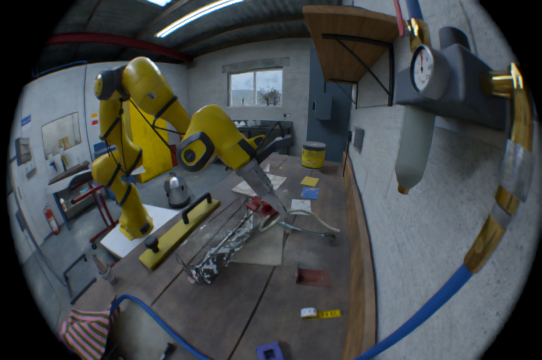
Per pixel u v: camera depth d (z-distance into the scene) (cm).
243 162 39.5
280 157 130.8
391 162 32.7
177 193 198.0
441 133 13.8
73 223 121.9
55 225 81.5
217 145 37.7
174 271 35.3
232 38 283.9
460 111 6.4
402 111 26.4
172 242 43.1
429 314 5.8
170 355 14.7
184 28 205.7
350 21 21.1
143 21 131.0
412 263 16.5
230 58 312.8
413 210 20.3
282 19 198.0
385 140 37.8
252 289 33.9
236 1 114.1
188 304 27.5
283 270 39.6
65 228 103.6
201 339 20.5
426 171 17.8
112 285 23.8
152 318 21.2
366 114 62.5
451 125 11.0
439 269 10.4
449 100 5.9
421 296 11.4
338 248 46.2
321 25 25.6
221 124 36.2
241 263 41.1
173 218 56.2
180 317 23.9
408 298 13.8
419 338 7.2
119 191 45.4
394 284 19.3
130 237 52.3
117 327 14.2
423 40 8.5
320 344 21.0
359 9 17.3
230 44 296.7
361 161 67.4
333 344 20.6
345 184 84.4
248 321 26.3
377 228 35.5
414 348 6.8
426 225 15.8
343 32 26.9
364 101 66.7
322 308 29.0
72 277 54.2
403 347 8.6
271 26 237.9
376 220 37.5
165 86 32.4
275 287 34.7
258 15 200.5
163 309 24.4
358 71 58.9
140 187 257.5
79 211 147.5
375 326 16.4
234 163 39.4
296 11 182.5
